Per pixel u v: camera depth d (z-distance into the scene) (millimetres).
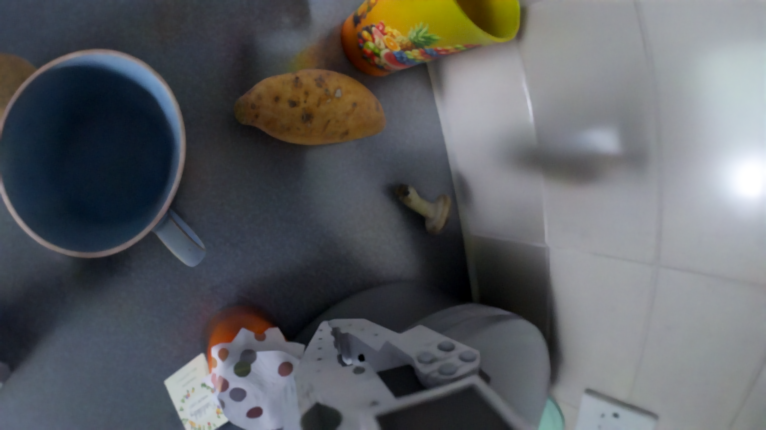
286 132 196
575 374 277
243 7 193
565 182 231
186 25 172
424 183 308
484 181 303
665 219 169
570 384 286
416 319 220
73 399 147
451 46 182
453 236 338
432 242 322
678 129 143
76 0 123
